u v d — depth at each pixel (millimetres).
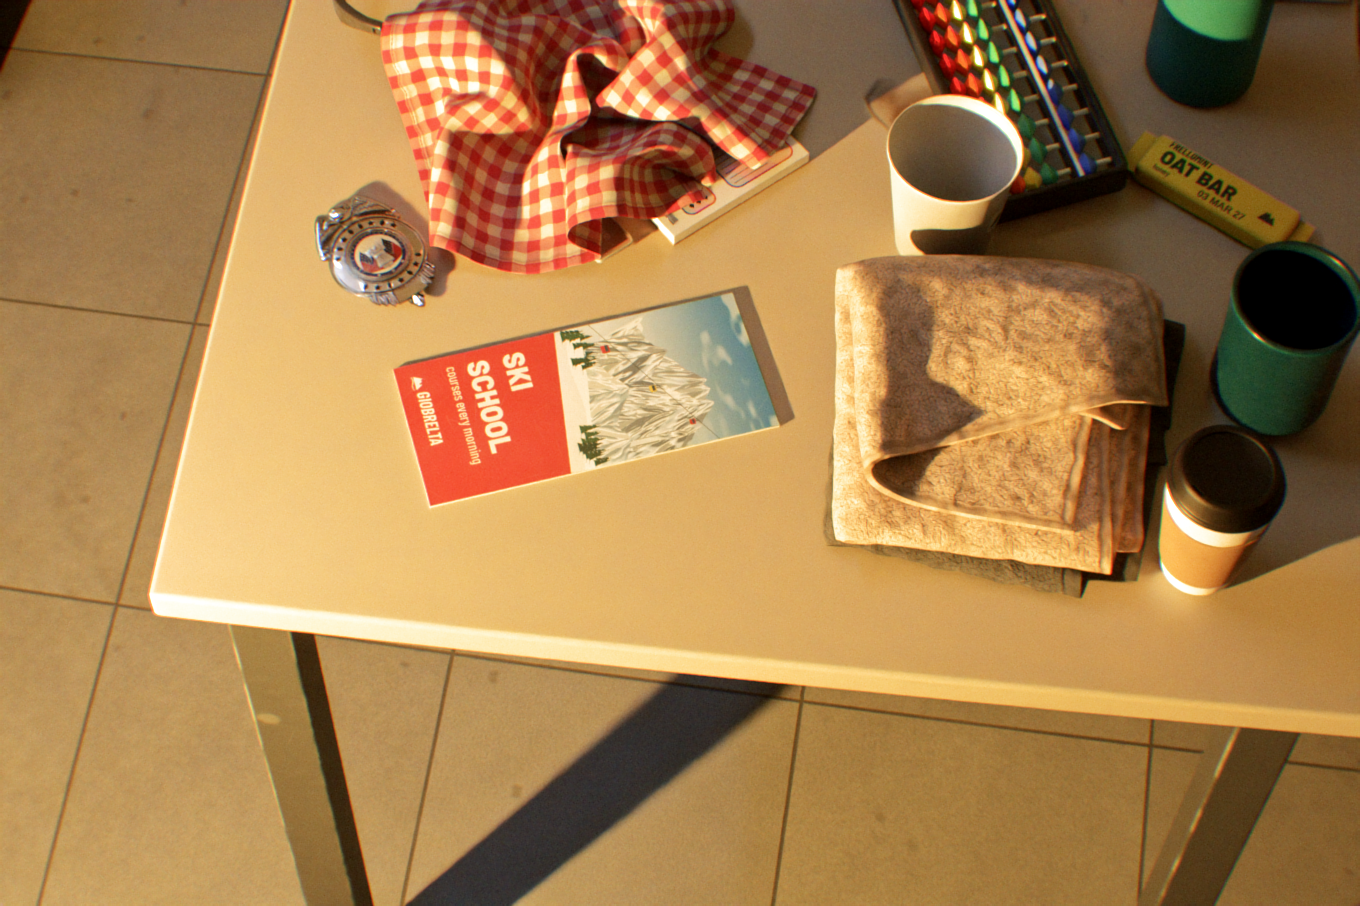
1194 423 1610
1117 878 2250
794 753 2308
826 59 1751
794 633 1534
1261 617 1542
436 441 1593
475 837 2264
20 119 2654
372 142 1711
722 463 1591
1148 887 1879
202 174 2620
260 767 2294
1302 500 1583
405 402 1607
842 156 1709
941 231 1611
